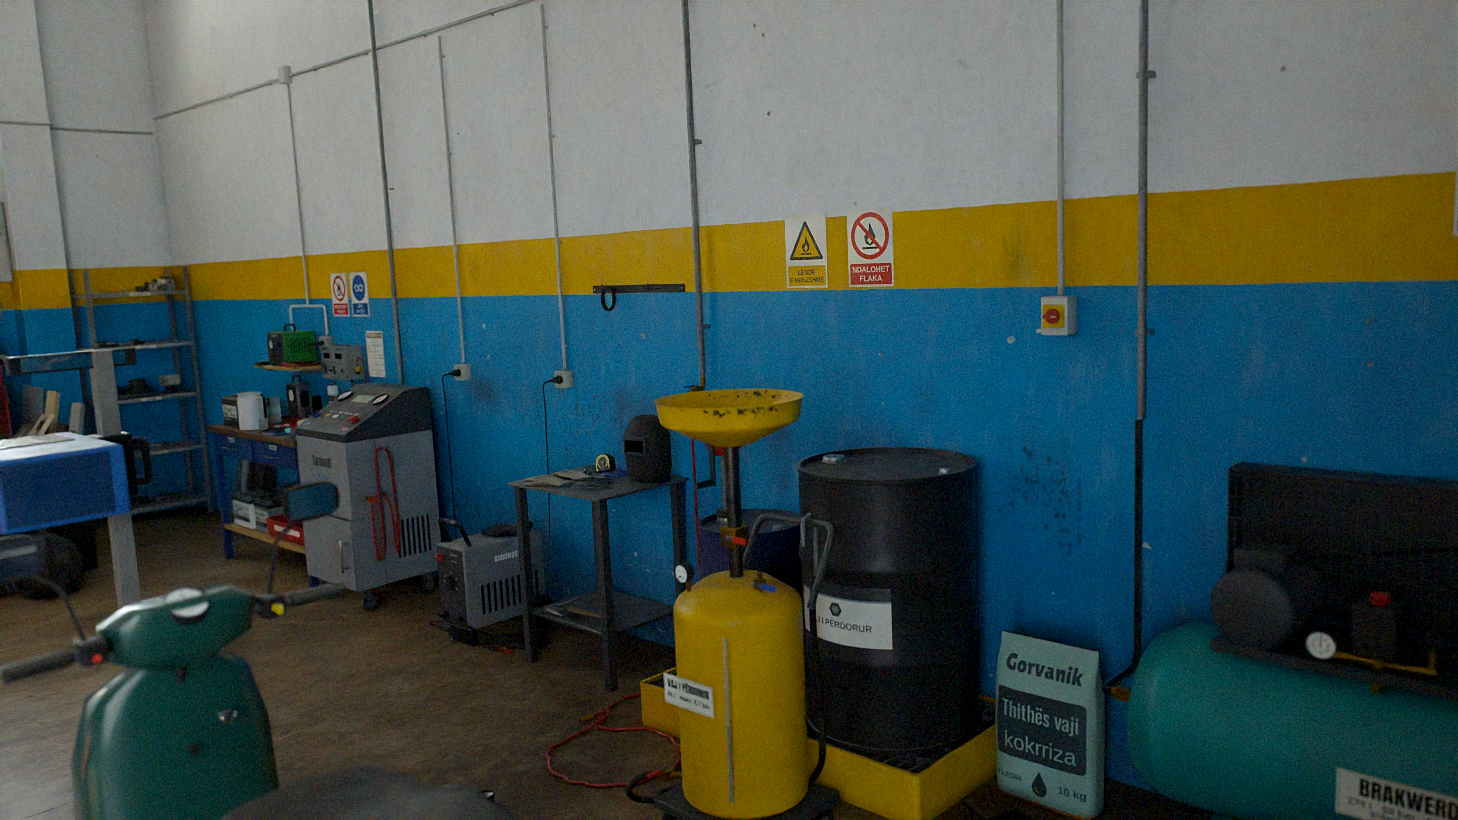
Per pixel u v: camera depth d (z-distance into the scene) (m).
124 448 3.164
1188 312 3.238
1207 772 2.816
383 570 5.741
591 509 5.283
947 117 3.703
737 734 3.103
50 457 2.839
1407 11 2.774
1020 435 3.665
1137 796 3.476
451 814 1.815
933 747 3.486
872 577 3.409
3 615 5.942
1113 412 3.434
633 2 4.656
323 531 5.806
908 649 3.433
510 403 5.629
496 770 3.848
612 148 4.860
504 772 3.830
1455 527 2.782
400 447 5.771
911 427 3.960
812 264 4.173
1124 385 3.399
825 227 4.109
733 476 3.176
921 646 3.438
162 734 2.427
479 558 5.097
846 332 4.106
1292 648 2.774
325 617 5.665
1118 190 3.336
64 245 7.923
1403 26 2.783
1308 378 3.038
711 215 4.502
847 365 4.122
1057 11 3.366
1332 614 3.006
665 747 3.973
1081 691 3.303
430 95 5.773
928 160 3.774
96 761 2.357
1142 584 3.440
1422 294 2.828
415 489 5.850
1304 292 3.018
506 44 5.282
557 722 4.232
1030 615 3.725
